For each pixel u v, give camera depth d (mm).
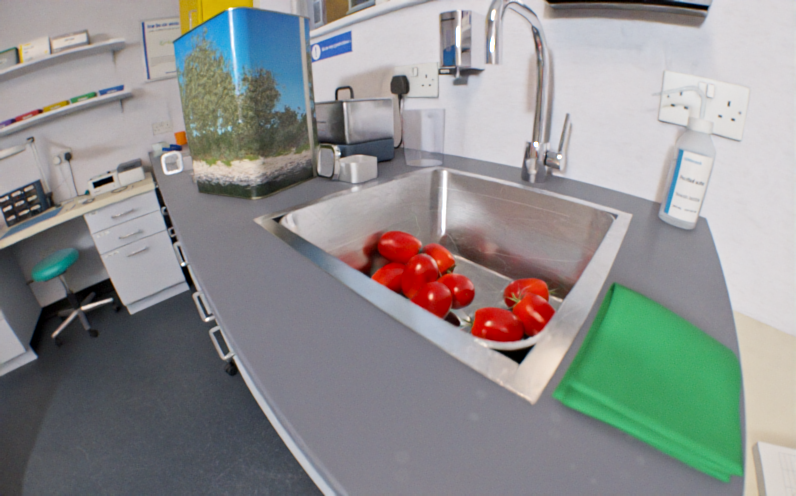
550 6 405
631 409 117
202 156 475
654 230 318
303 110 485
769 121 236
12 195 1002
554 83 483
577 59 433
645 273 235
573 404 129
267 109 418
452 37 517
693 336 134
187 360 1251
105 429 839
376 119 588
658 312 153
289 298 226
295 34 419
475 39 518
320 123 605
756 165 274
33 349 1126
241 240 322
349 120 547
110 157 1529
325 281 246
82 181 1428
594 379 138
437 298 378
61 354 1146
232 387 1138
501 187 485
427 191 568
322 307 216
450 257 516
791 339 256
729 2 208
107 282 1728
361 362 170
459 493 102
